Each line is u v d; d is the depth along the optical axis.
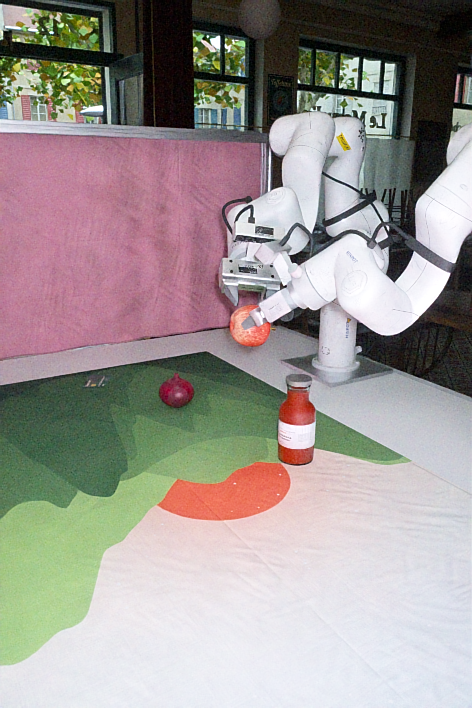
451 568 0.729
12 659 0.584
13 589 0.684
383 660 0.588
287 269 0.902
